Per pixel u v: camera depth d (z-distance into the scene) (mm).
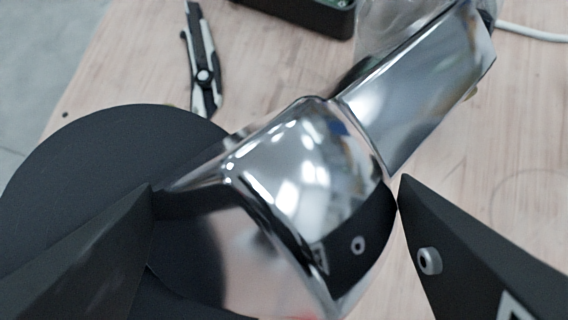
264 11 400
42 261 67
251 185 69
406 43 123
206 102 370
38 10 1744
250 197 69
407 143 115
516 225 282
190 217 86
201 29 404
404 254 289
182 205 85
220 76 377
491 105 321
